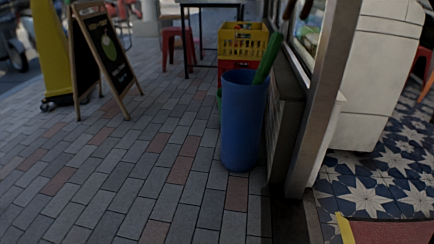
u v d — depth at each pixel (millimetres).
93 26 1273
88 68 1510
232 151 1003
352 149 1093
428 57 1752
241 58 1402
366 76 879
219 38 1353
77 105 1431
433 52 1854
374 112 959
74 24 1191
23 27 3360
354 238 747
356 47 825
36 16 1357
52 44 1480
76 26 1220
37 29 1396
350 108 973
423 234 705
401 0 689
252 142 972
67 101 1679
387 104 925
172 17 2983
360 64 858
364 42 808
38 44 1439
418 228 737
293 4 604
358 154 1146
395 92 888
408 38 759
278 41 683
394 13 723
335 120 775
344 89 930
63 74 1598
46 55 1493
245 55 1484
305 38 1625
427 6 2502
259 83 819
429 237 681
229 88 841
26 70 2538
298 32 1757
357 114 985
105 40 1397
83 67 1429
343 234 770
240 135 939
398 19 731
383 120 971
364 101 941
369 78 881
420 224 751
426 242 667
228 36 1337
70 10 1103
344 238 756
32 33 3262
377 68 851
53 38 1466
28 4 3389
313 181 957
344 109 981
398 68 830
